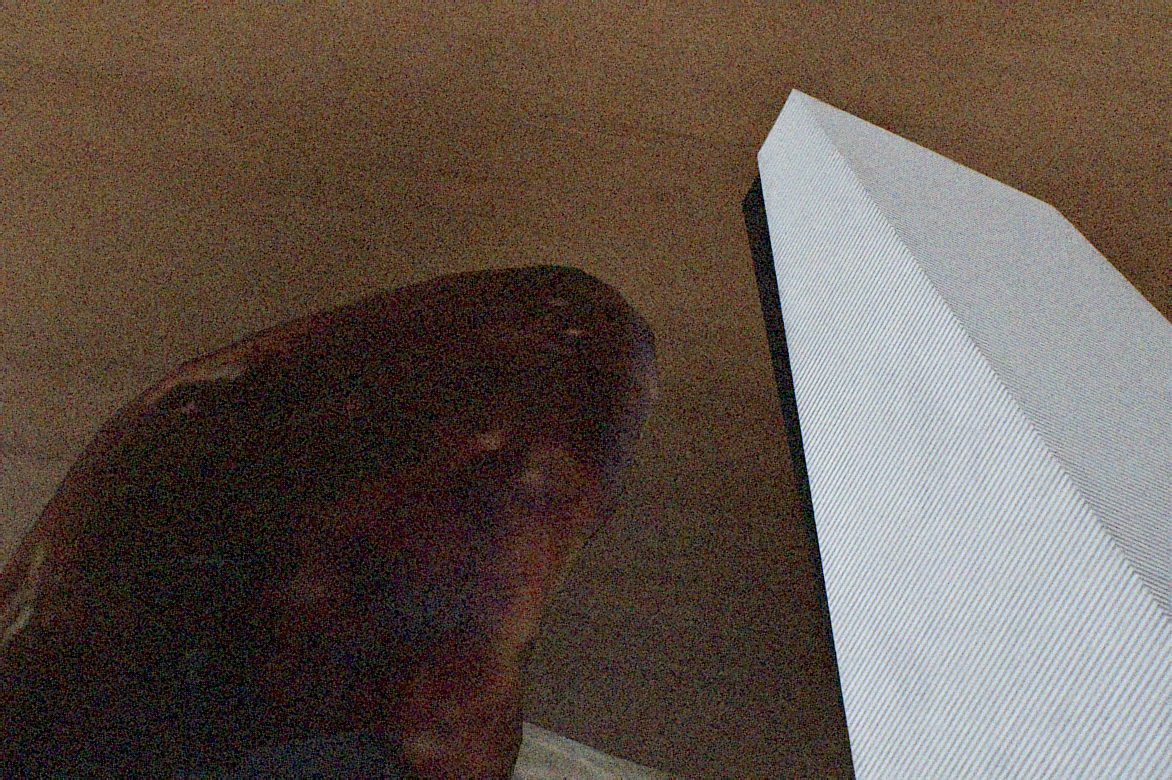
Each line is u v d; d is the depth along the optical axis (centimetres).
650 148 12.2
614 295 10.7
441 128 12.0
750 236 11.3
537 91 12.0
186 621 9.7
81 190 11.9
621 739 13.1
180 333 12.2
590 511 9.8
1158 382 9.3
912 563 8.3
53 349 12.1
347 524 9.8
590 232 12.3
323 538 9.7
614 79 12.0
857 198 10.1
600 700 13.1
